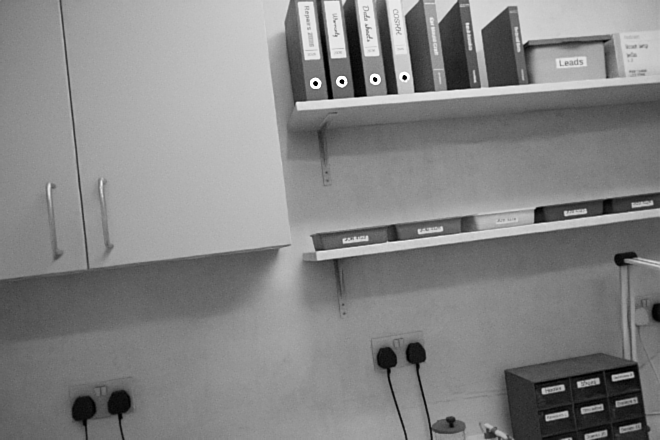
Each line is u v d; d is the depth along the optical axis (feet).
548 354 5.127
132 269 4.529
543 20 5.341
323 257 4.011
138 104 3.660
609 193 5.347
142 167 3.639
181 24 3.744
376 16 4.323
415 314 4.927
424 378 4.904
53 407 4.358
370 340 4.840
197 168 3.701
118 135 3.625
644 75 4.816
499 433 4.222
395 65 4.323
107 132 3.614
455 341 4.976
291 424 4.674
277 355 4.690
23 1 3.575
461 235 4.209
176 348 4.550
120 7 3.680
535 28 5.321
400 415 4.726
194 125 3.716
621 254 4.742
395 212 4.955
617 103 5.368
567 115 5.321
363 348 4.824
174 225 3.651
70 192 3.550
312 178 4.842
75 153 3.578
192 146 3.704
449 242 4.189
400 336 4.856
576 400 4.514
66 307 4.422
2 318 4.335
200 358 4.578
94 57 3.630
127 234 3.595
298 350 4.724
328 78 4.317
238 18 3.815
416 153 5.026
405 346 4.858
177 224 3.655
